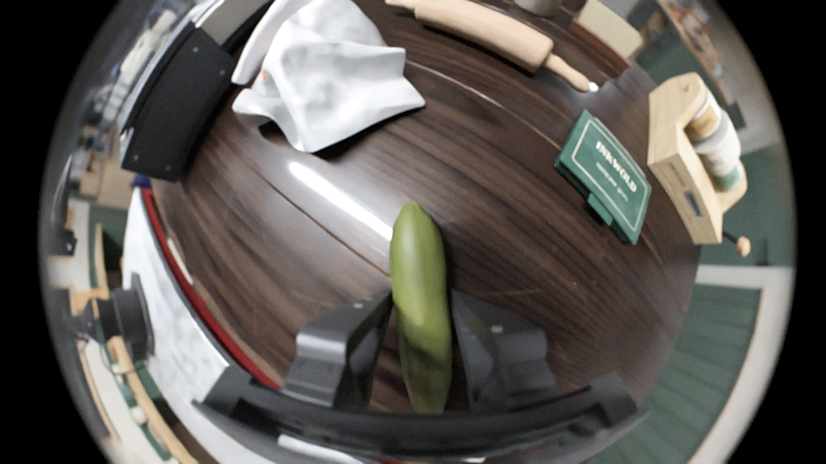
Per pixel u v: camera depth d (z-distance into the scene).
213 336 0.198
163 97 0.083
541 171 0.152
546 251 0.149
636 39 0.092
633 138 0.147
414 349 0.116
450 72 0.159
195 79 0.110
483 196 0.153
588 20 0.123
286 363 0.155
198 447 0.349
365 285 0.155
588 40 0.147
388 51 0.128
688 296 0.130
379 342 0.107
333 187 0.159
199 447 0.354
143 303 0.187
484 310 0.094
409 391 0.124
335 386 0.055
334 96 0.136
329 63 0.123
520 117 0.154
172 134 0.121
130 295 0.164
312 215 0.159
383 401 0.150
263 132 0.167
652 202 0.143
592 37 0.138
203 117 0.153
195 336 0.182
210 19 0.097
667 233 0.139
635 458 0.251
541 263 0.149
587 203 0.148
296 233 0.160
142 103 0.060
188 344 0.183
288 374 0.055
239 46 0.185
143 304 0.187
